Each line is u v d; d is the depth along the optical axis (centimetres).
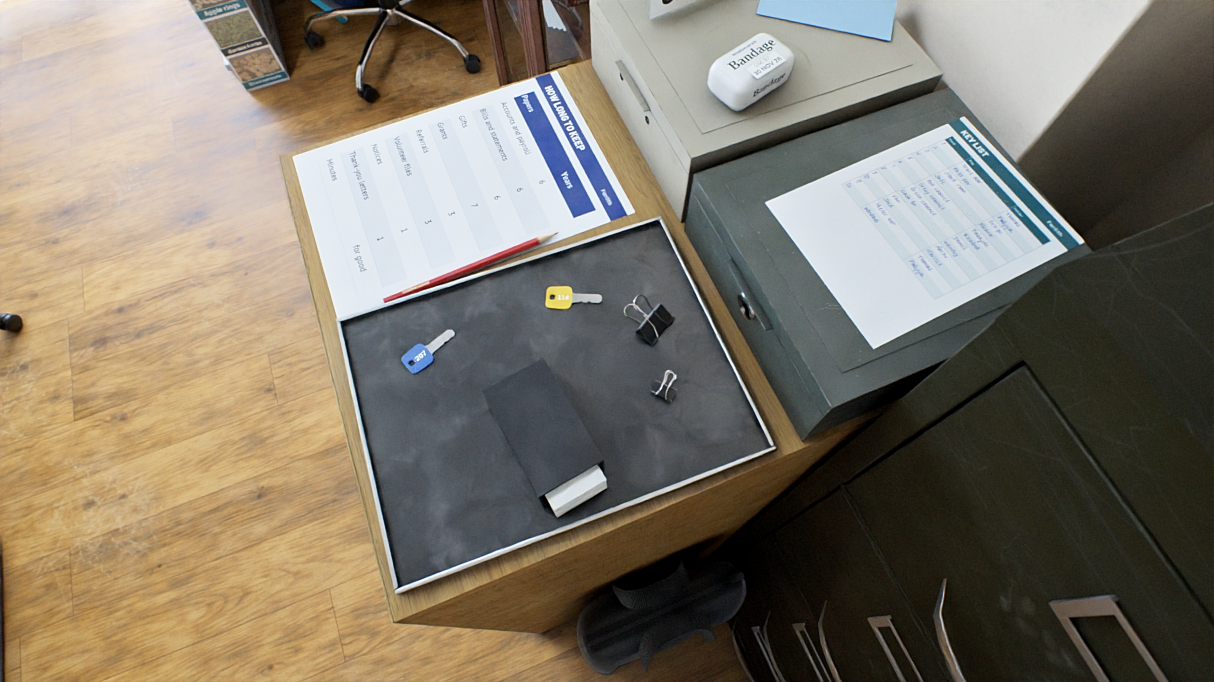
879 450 51.3
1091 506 32.7
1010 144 60.9
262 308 180.3
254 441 163.7
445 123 68.6
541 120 68.6
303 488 158.5
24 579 149.8
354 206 64.1
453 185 65.1
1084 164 68.5
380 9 212.6
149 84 218.3
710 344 56.7
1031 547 38.2
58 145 207.3
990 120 62.1
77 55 225.2
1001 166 54.6
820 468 63.8
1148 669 32.7
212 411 167.3
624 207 63.6
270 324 178.1
